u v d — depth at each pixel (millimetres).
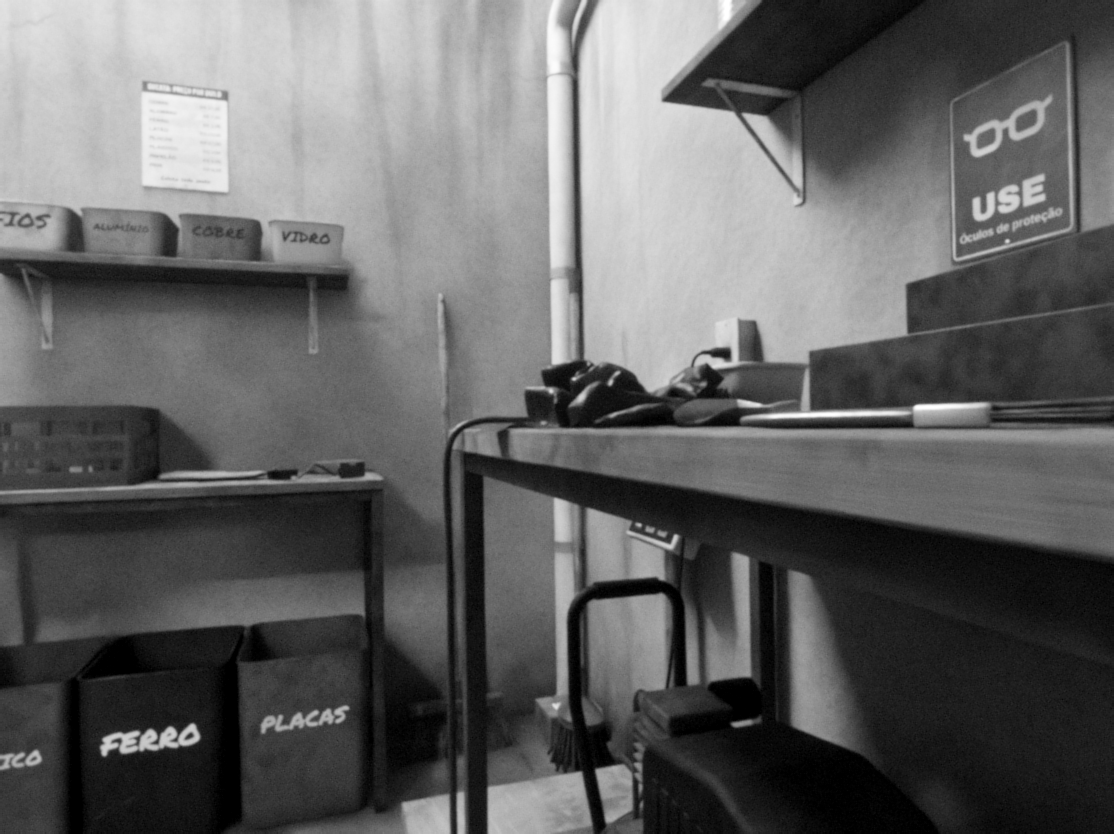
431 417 2026
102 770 1423
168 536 1817
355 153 1975
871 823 612
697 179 1438
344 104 1968
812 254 1099
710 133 1388
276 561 1894
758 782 654
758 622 1172
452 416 2044
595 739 1708
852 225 1015
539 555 2116
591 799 971
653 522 430
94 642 1704
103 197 1786
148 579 1802
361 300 1973
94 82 1785
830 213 1059
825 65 1041
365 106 1985
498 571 2077
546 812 1420
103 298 1782
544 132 2143
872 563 256
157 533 1810
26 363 1730
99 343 1778
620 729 1852
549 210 2144
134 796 1439
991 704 808
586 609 2091
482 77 2088
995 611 209
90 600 1762
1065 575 189
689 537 387
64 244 1611
